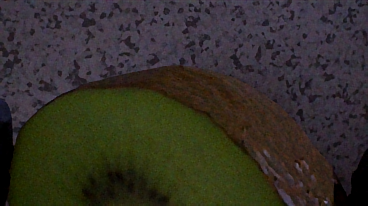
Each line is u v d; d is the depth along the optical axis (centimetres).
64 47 18.0
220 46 19.4
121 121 9.5
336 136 21.2
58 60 18.0
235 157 8.8
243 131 9.0
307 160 9.9
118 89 9.4
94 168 10.0
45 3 17.6
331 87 20.9
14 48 17.5
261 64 19.9
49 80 18.0
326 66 20.7
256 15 19.7
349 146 21.4
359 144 21.5
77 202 10.4
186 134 9.1
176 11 18.8
